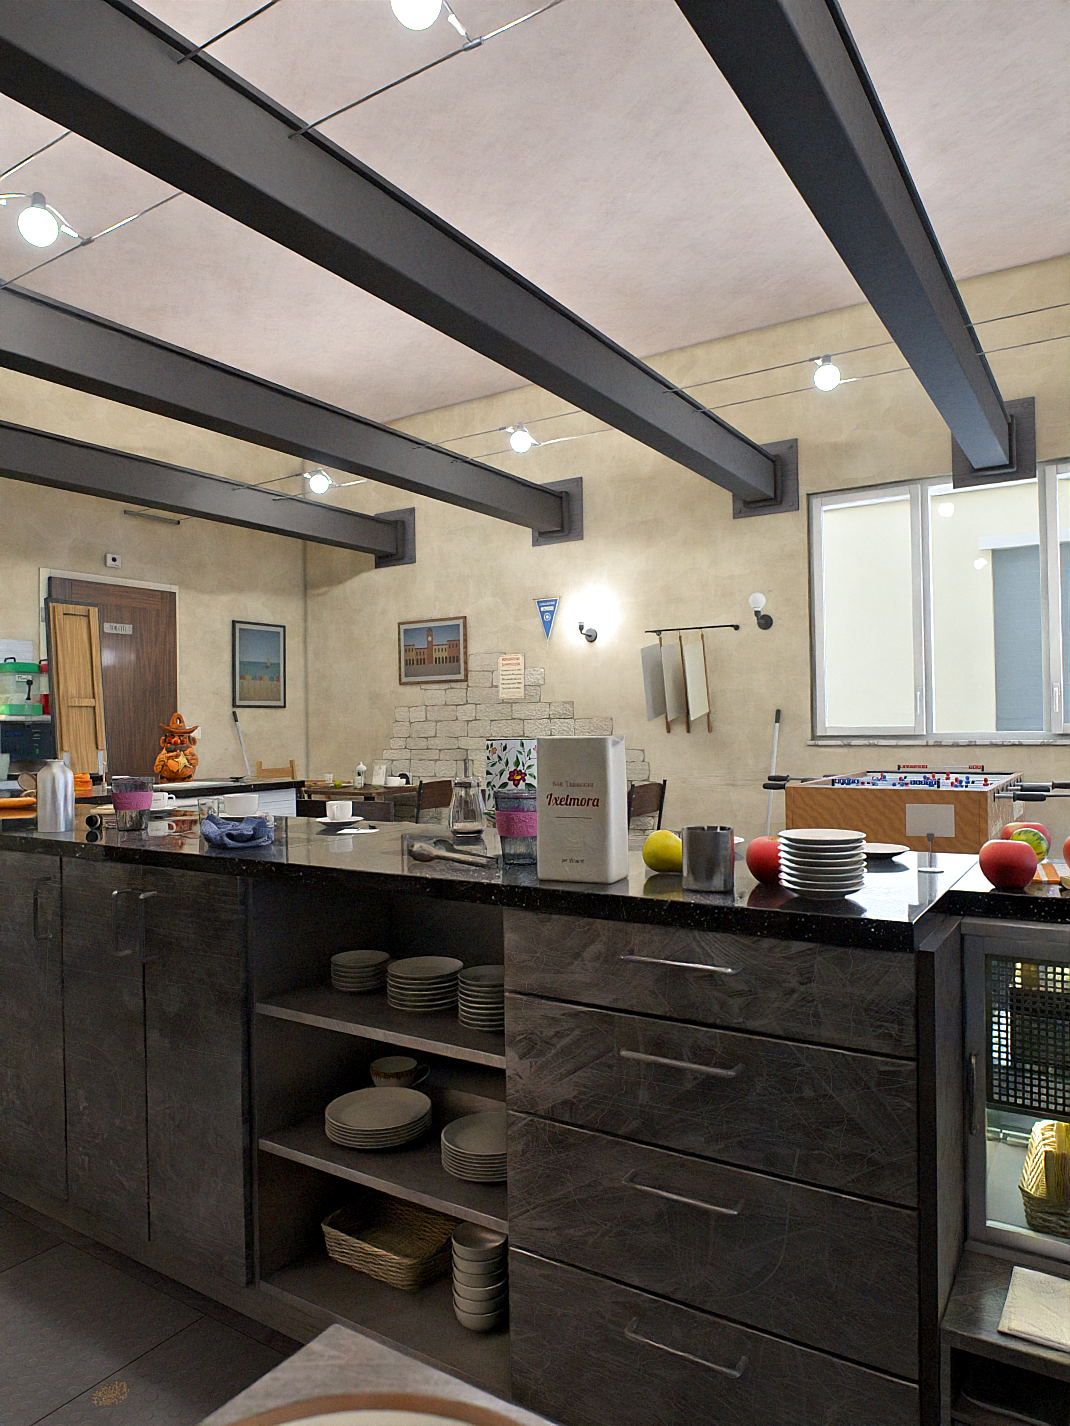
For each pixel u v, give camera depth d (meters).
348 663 7.163
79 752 5.011
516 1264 1.414
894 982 1.117
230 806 2.368
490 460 6.438
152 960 1.880
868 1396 1.132
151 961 1.902
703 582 5.590
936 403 3.715
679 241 4.397
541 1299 1.390
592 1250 1.342
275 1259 1.793
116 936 1.910
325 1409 0.363
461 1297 1.589
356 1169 1.634
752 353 5.422
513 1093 1.417
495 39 3.066
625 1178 1.282
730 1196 1.229
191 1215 1.836
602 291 4.902
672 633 5.700
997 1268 1.200
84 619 5.116
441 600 6.671
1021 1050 1.282
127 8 1.865
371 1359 0.421
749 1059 1.215
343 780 6.902
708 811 5.574
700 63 3.193
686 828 1.330
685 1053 1.264
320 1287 1.732
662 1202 1.282
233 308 5.023
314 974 1.896
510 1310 1.421
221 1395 1.614
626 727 5.870
